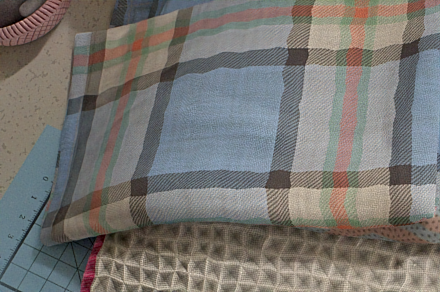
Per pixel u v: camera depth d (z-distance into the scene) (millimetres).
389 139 443
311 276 452
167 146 466
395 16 472
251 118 461
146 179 460
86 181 486
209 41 487
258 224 446
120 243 477
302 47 471
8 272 501
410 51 457
